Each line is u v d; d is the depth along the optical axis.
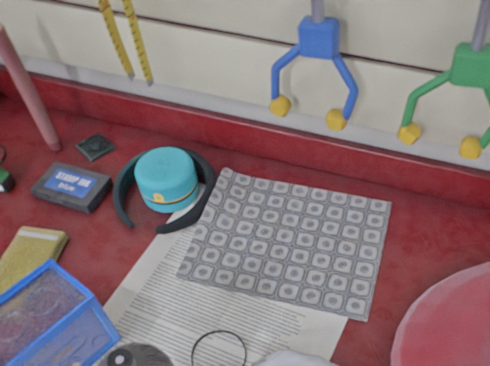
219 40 0.640
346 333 0.622
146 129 0.830
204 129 0.786
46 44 0.743
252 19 0.601
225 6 0.599
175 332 0.626
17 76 0.692
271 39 0.625
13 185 0.766
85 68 0.786
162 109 0.781
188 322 0.634
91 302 0.535
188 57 0.677
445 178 0.707
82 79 0.808
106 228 0.720
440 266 0.676
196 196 0.742
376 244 0.696
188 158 0.715
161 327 0.630
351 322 0.631
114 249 0.699
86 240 0.709
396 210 0.731
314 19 0.532
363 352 0.608
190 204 0.738
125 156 0.801
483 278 0.583
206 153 0.802
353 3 0.546
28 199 0.753
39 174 0.782
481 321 0.551
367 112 0.654
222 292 0.658
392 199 0.743
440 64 0.570
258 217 0.726
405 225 0.715
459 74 0.522
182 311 0.643
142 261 0.687
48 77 0.818
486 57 0.500
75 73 0.802
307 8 0.568
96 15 0.671
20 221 0.730
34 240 0.687
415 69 0.591
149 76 0.675
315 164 0.768
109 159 0.798
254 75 0.665
